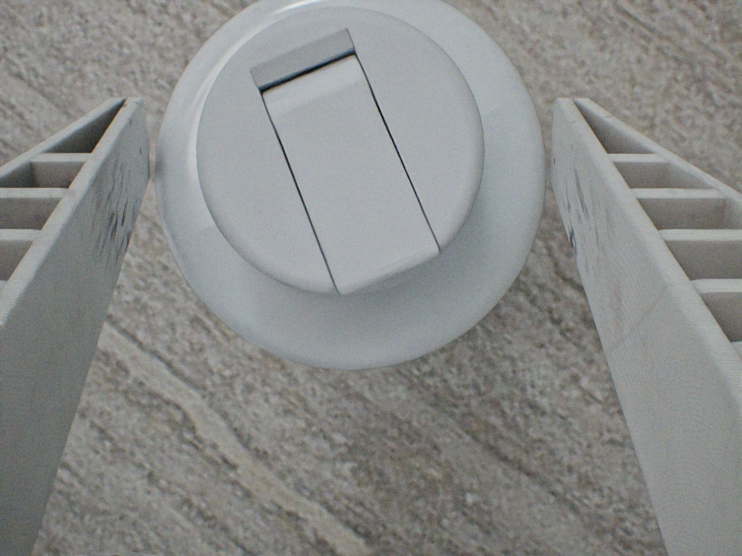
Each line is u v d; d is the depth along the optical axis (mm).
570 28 280
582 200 118
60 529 281
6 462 80
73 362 99
